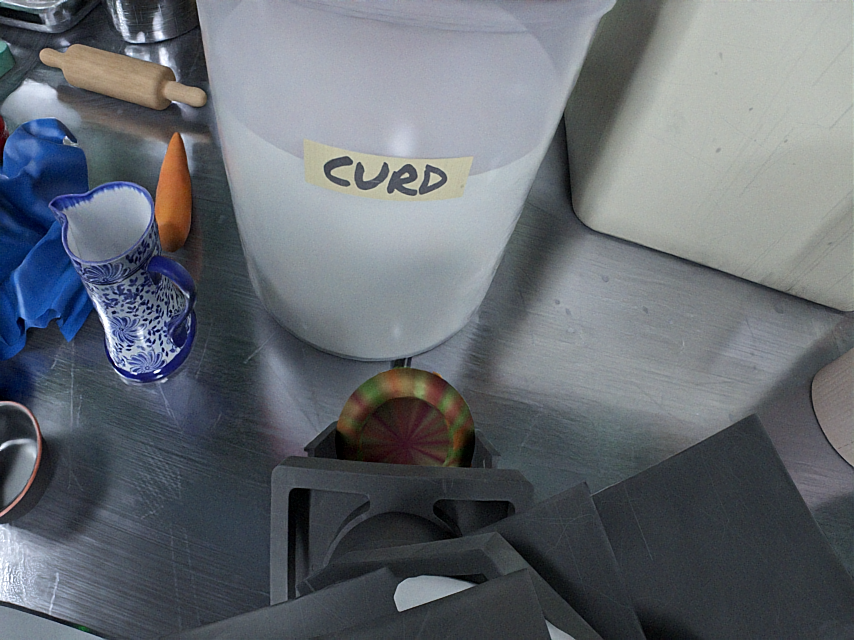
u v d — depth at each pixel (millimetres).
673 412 372
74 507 269
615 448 349
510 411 353
